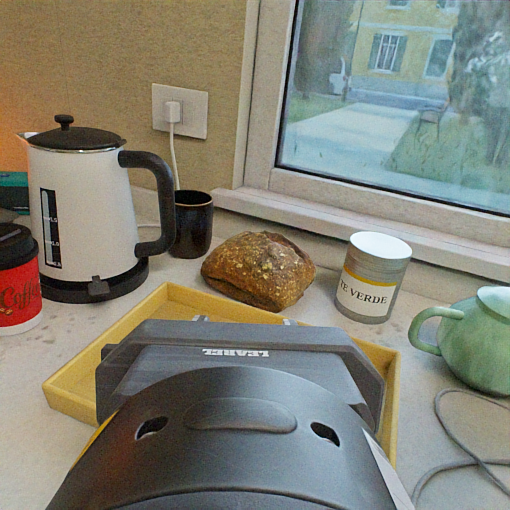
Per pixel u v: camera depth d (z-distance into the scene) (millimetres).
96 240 527
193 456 63
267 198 730
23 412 385
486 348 434
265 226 735
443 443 406
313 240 708
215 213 768
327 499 58
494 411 453
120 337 476
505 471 385
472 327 452
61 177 482
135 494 57
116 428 83
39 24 770
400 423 423
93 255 532
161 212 555
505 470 386
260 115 715
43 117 866
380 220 689
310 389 93
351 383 130
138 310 503
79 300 543
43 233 517
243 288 569
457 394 471
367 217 696
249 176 775
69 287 544
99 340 440
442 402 457
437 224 671
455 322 471
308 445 70
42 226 514
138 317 506
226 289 593
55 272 536
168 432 71
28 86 846
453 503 350
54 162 476
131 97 756
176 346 152
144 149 794
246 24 623
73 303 544
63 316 521
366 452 79
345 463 69
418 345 488
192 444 66
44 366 440
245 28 623
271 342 155
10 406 390
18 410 386
